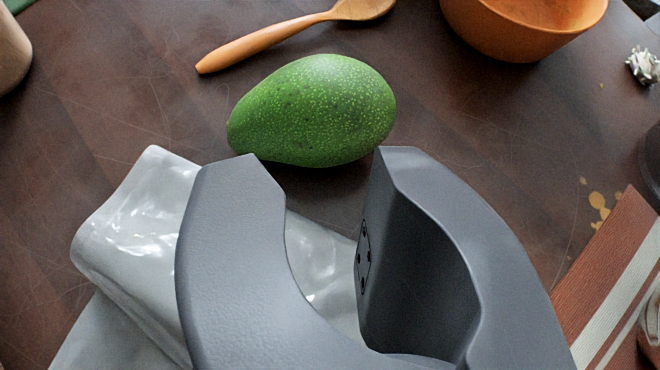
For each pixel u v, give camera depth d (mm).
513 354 95
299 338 94
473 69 317
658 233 291
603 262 282
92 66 297
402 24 323
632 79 330
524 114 310
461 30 306
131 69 298
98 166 277
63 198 269
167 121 289
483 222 123
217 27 311
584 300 274
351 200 283
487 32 286
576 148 306
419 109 304
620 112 319
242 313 97
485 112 307
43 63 295
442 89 310
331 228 277
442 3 311
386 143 295
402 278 144
